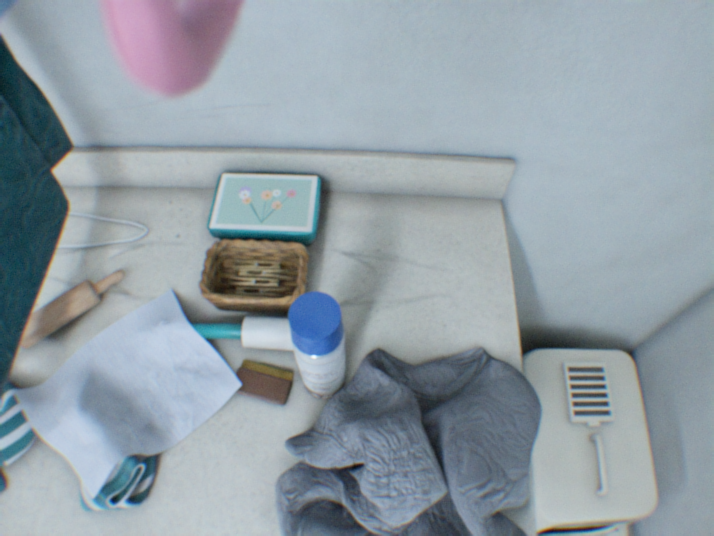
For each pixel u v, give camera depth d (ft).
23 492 1.907
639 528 4.357
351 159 2.511
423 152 2.516
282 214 2.451
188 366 2.226
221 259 2.437
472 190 2.684
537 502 3.404
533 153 2.474
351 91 2.187
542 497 3.416
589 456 3.562
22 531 1.823
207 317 2.358
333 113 2.308
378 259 2.535
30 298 2.009
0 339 1.828
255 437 2.077
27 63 2.031
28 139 1.886
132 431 1.990
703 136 2.254
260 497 1.951
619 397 3.798
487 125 2.326
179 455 2.027
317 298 1.617
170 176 2.671
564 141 2.382
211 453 2.036
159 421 2.095
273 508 1.930
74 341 2.276
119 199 2.715
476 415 1.891
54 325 2.224
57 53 1.993
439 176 2.596
